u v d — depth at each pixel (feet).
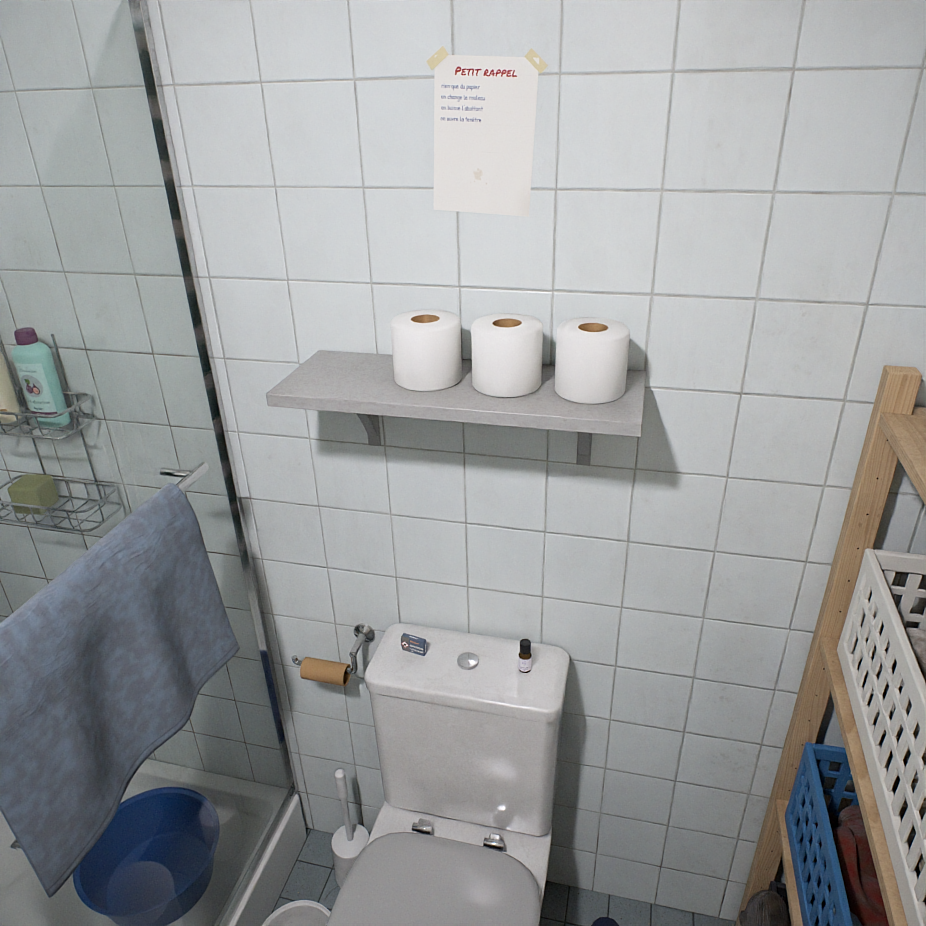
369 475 4.543
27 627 2.886
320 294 4.052
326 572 5.009
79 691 3.142
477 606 4.824
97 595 3.223
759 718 4.692
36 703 2.889
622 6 3.089
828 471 3.820
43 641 2.941
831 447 3.756
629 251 3.549
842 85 3.030
